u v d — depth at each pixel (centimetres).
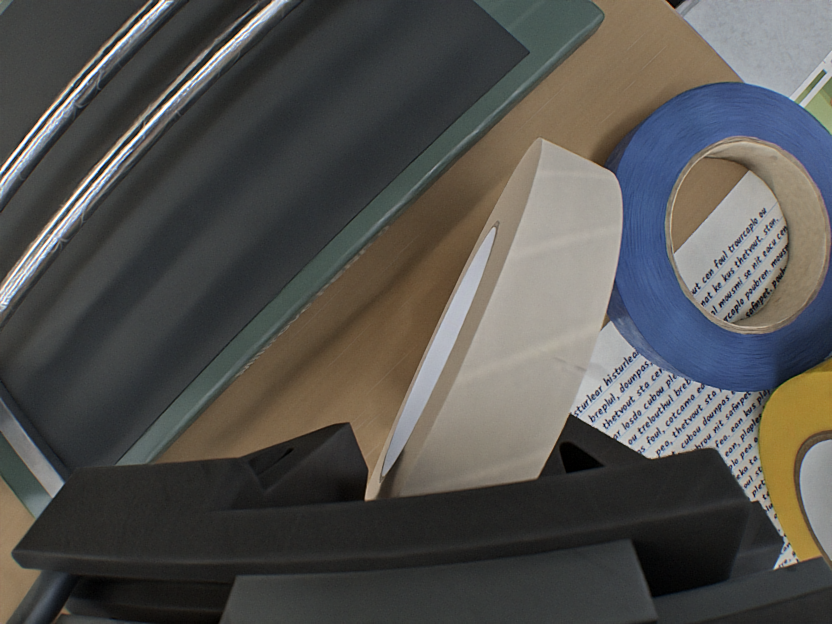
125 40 13.5
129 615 5.2
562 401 6.9
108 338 18.0
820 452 16.1
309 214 17.9
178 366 17.9
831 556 15.4
